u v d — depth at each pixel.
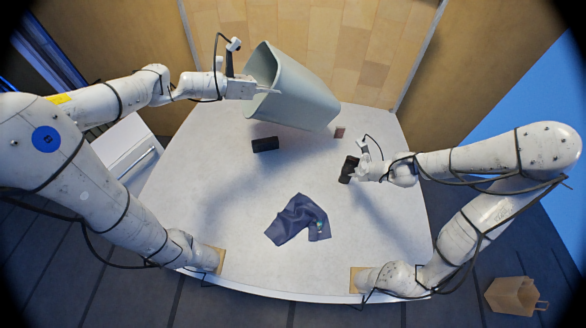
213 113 1.197
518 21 0.546
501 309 0.866
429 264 0.325
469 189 1.778
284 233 0.727
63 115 0.100
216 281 0.601
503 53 0.721
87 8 0.756
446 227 0.283
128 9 0.824
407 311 1.069
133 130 1.071
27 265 0.937
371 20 0.772
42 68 1.244
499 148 0.190
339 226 0.757
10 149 0.059
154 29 0.985
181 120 1.903
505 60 0.749
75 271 1.039
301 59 1.070
